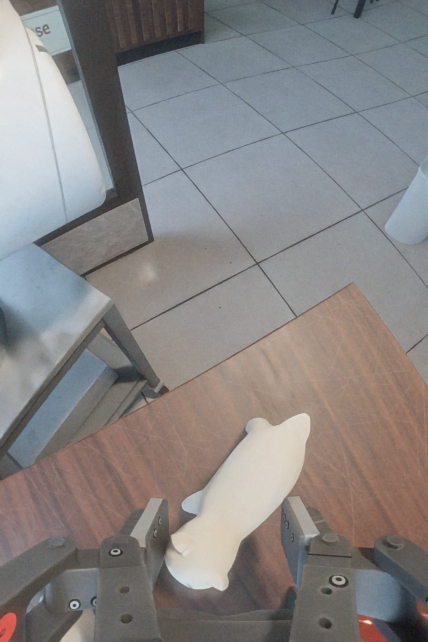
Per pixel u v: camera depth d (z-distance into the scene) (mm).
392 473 173
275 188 1221
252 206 1186
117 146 720
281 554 159
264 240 1128
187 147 1318
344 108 1453
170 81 1546
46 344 380
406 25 1896
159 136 1353
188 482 177
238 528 112
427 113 1471
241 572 156
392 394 192
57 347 379
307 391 195
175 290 1061
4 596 59
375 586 71
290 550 102
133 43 1539
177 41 1662
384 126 1405
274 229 1145
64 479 177
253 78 1552
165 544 118
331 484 173
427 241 1129
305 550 88
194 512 145
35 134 176
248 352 205
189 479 177
